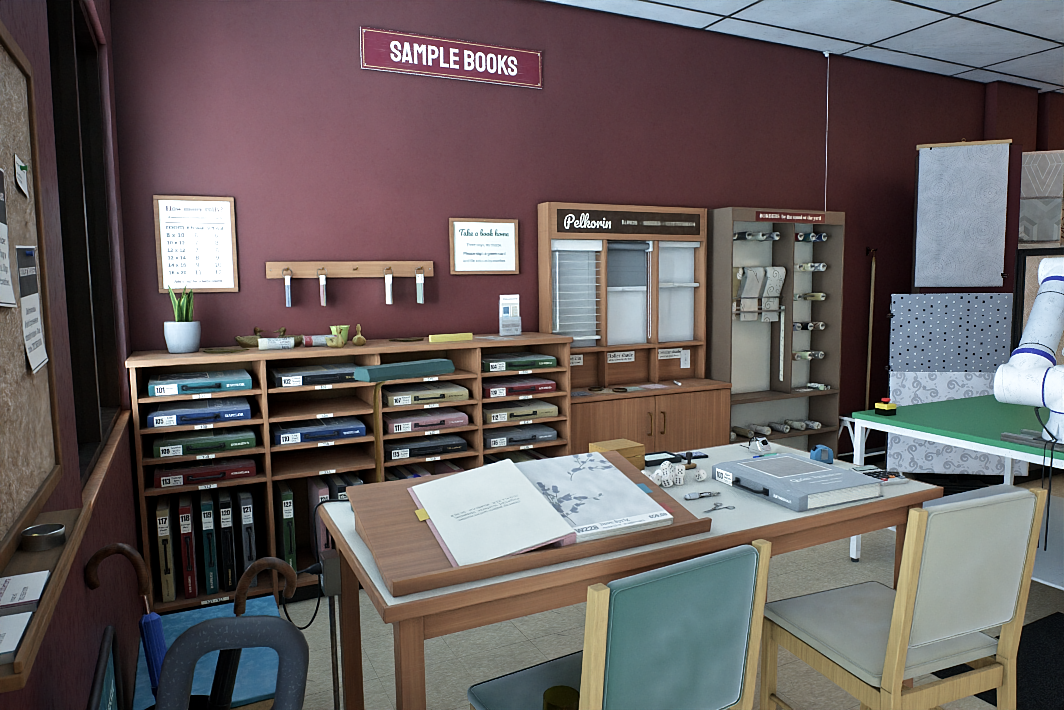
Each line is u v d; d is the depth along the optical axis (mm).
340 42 3485
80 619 1431
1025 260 3931
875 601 2055
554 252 4063
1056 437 2649
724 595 1337
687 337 4528
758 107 4666
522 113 3939
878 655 1762
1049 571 2841
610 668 1238
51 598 739
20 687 601
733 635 1380
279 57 3370
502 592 1579
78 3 2281
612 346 4181
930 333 4569
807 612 1993
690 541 1818
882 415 3414
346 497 3281
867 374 5273
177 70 3187
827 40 4624
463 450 3507
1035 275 3893
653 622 1260
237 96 3305
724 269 4382
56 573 787
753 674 1445
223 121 3288
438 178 3762
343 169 3545
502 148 3905
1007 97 5660
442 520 1779
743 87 4598
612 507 1863
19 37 1179
